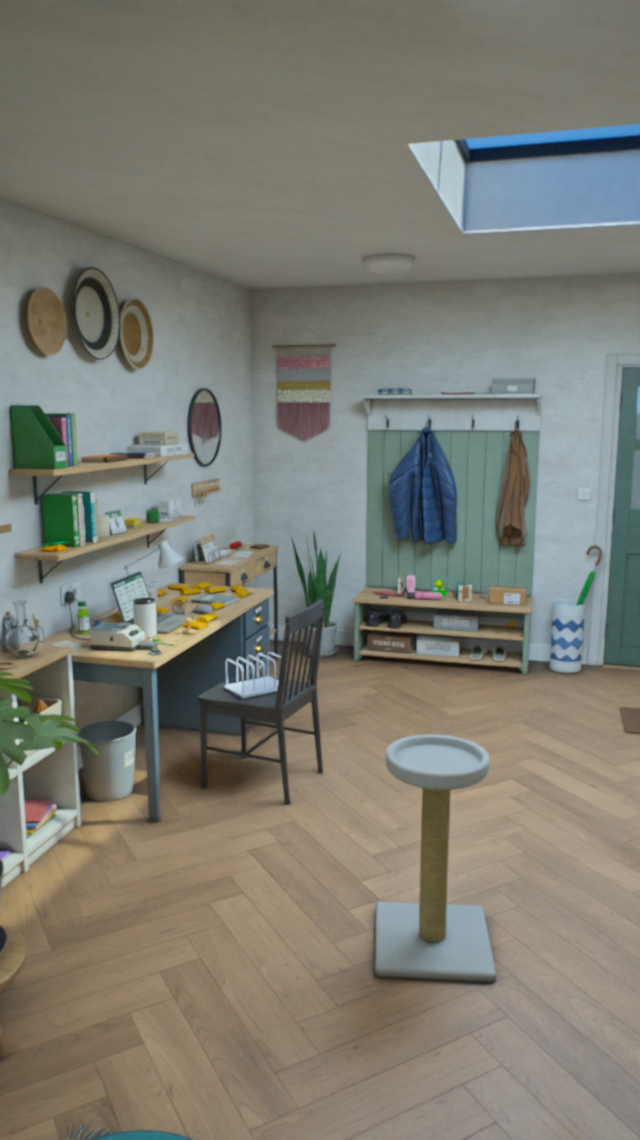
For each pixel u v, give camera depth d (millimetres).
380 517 6200
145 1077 2299
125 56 2079
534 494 5867
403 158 2934
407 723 4870
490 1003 2583
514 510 5759
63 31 1941
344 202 3564
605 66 2143
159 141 2744
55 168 3053
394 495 5949
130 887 3209
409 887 3207
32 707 3583
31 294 3704
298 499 6365
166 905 3093
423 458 5867
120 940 2890
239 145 2787
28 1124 2149
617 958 2793
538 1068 2329
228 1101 2219
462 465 5966
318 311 6061
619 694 5358
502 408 5802
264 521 6473
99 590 4379
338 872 3311
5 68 2152
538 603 6014
